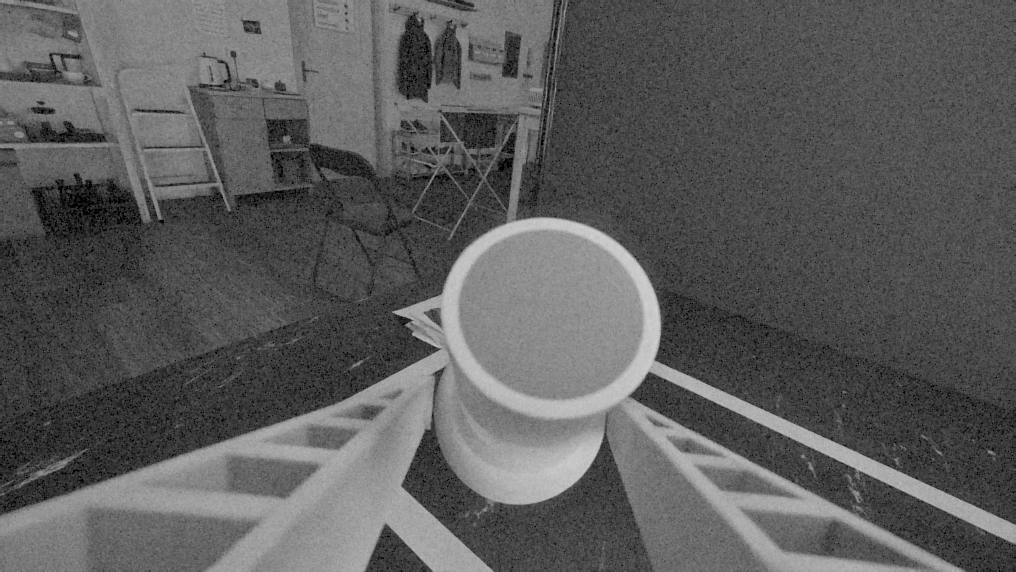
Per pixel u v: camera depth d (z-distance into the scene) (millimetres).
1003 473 461
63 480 344
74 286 2128
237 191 3460
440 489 370
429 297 688
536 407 51
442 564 313
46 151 2911
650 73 721
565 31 791
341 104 4404
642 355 54
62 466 355
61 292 2068
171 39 3179
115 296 2081
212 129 3263
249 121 3352
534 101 1647
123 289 2147
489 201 4448
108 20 2918
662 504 63
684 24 670
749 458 440
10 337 1733
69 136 2597
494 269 59
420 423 90
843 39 564
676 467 60
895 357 625
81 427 392
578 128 831
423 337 576
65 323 1849
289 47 3771
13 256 2347
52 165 2953
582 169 851
